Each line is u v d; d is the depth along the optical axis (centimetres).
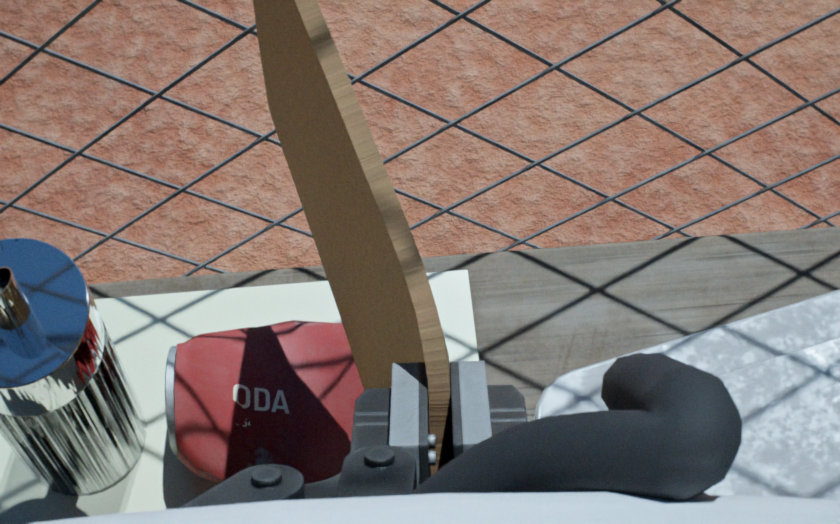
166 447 65.1
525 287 69.6
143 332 67.3
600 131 82.7
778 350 61.5
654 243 70.9
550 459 7.8
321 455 63.4
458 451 24.2
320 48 27.4
